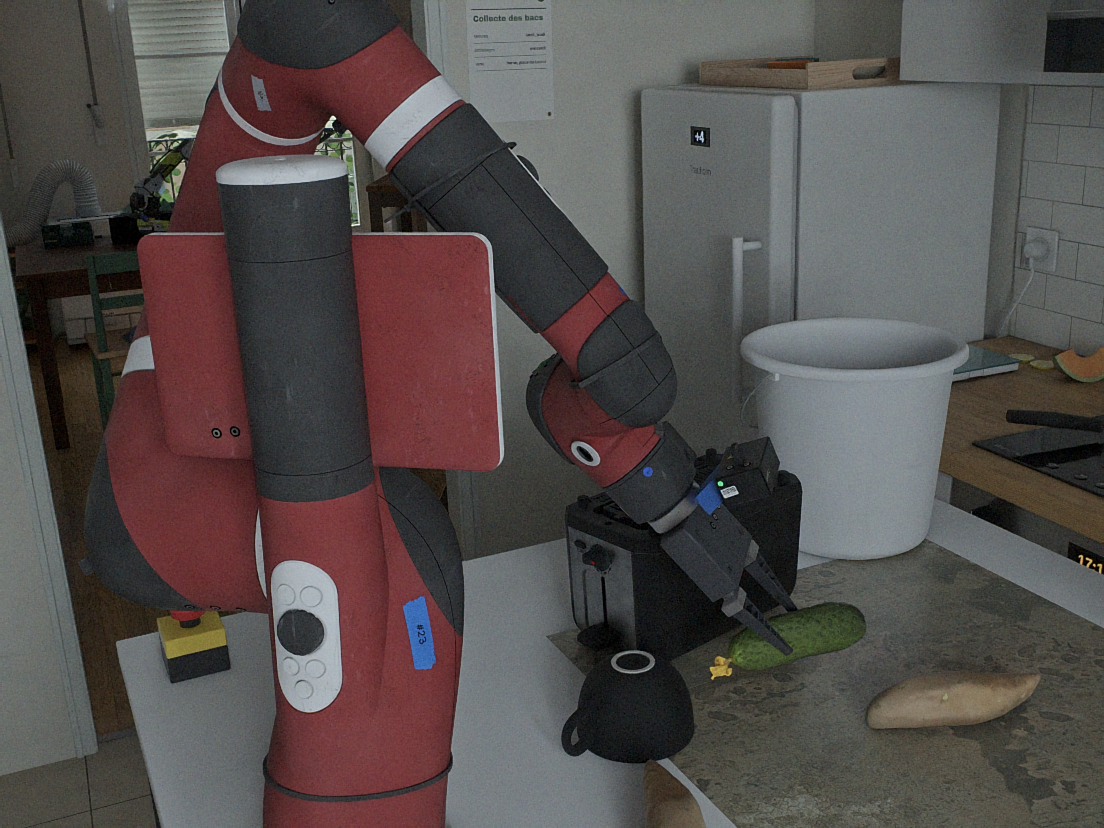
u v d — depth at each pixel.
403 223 5.019
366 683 0.828
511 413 3.015
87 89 6.681
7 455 2.559
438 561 0.878
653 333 1.027
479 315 0.777
